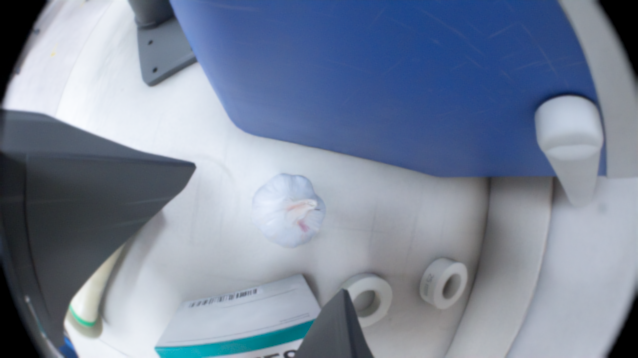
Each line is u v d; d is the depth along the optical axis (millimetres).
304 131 136
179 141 156
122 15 123
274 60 57
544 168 85
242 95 88
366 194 196
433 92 59
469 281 236
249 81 73
